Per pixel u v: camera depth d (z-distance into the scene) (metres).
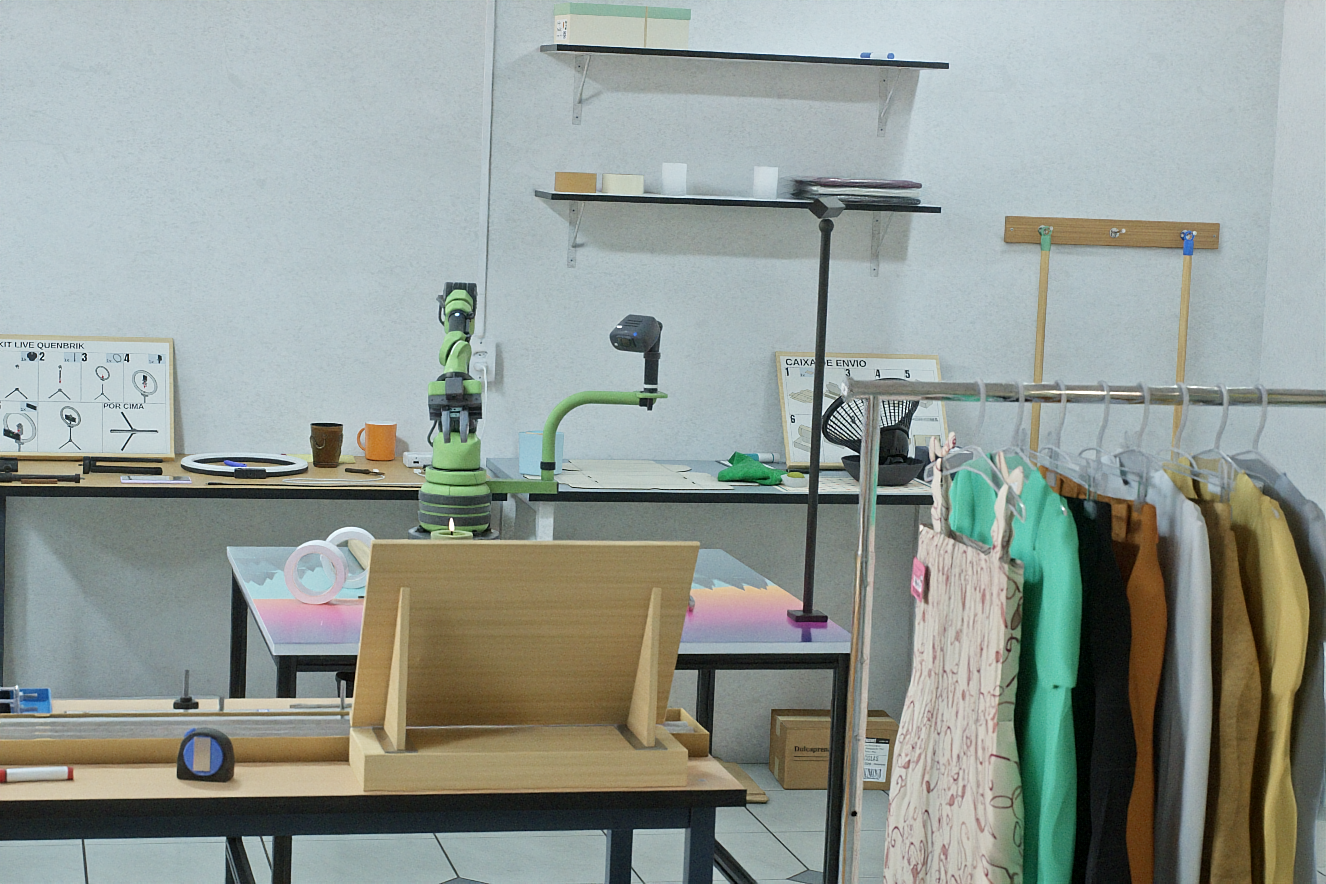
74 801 3.577
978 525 3.696
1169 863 3.495
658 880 6.165
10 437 6.630
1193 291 7.435
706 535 7.214
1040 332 7.292
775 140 7.126
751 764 7.306
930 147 7.221
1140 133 7.347
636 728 3.830
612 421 7.120
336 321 6.930
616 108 7.023
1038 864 3.460
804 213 7.167
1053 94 7.279
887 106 7.146
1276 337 7.413
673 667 3.850
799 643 4.766
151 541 6.894
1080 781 3.450
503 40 6.938
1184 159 7.383
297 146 6.856
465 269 6.987
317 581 5.164
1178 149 7.376
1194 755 3.425
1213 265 7.439
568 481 6.643
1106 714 3.397
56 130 6.722
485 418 6.895
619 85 7.018
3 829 3.600
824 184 6.906
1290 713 3.435
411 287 6.962
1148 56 7.325
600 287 7.070
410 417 7.002
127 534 6.879
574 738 3.816
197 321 6.853
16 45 6.676
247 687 6.993
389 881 6.068
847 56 7.142
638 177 6.897
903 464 6.813
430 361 6.996
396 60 6.884
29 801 3.564
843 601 7.321
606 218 7.052
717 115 7.084
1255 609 3.507
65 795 3.591
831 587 7.308
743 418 7.198
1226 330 7.470
